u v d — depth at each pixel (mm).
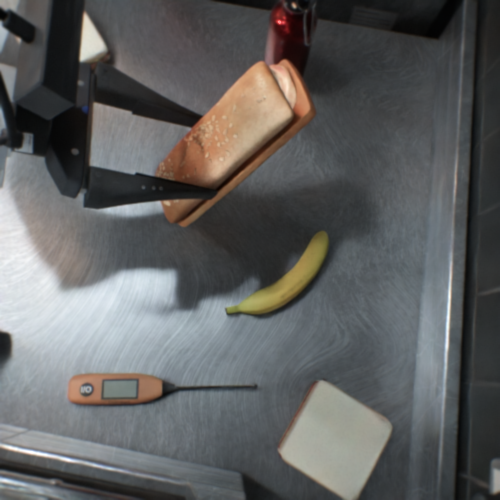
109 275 622
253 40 723
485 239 532
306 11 554
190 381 593
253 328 613
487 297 507
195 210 489
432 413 539
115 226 639
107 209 644
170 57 709
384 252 648
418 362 602
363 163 680
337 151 683
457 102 620
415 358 613
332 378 602
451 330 539
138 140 672
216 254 636
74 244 630
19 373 586
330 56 722
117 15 723
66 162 377
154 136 675
